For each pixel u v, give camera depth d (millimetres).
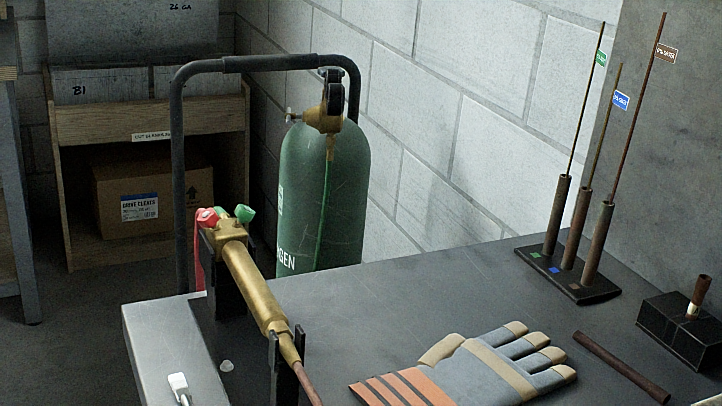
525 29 1164
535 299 901
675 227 904
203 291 856
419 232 1587
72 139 2232
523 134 1206
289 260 1390
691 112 859
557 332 840
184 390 688
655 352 819
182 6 2503
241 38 2690
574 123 1086
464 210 1406
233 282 770
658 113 906
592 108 1047
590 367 785
